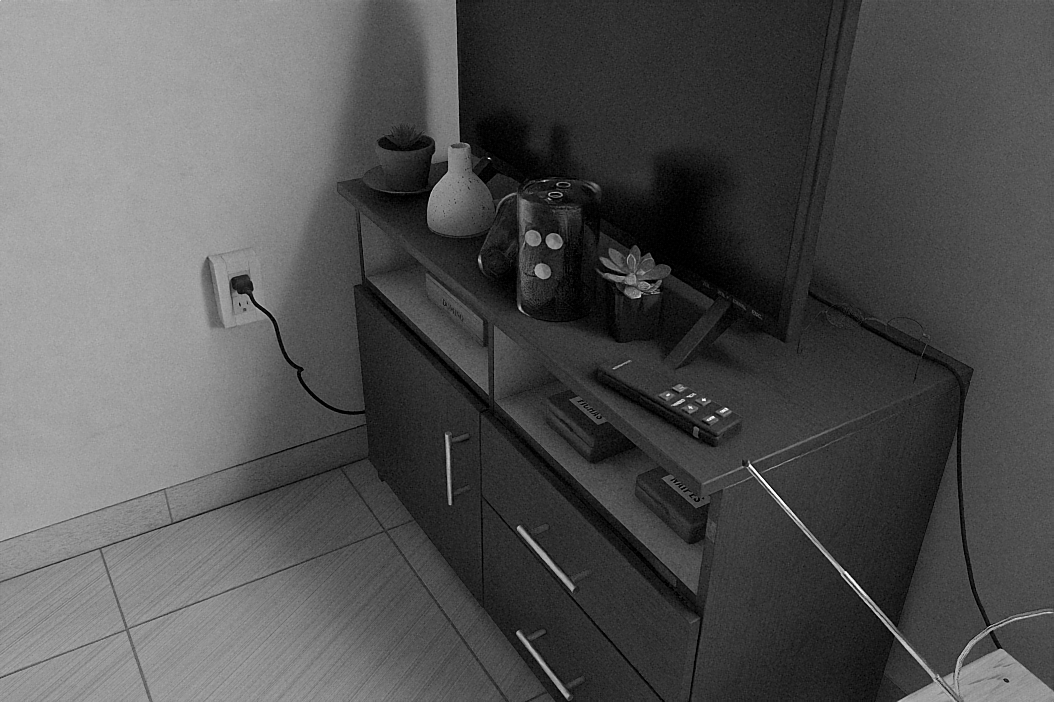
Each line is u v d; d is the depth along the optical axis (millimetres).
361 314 1644
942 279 1113
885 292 1189
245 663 1476
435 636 1526
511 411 1288
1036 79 957
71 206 1414
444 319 1506
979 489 1147
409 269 1658
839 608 1157
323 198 1623
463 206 1336
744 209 1001
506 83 1351
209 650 1497
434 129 1678
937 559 1232
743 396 1013
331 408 1708
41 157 1363
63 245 1433
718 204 1033
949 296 1111
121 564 1658
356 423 1877
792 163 926
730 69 964
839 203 1216
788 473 957
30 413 1521
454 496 1488
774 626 1088
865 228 1190
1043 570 1101
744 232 1010
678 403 966
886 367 1066
